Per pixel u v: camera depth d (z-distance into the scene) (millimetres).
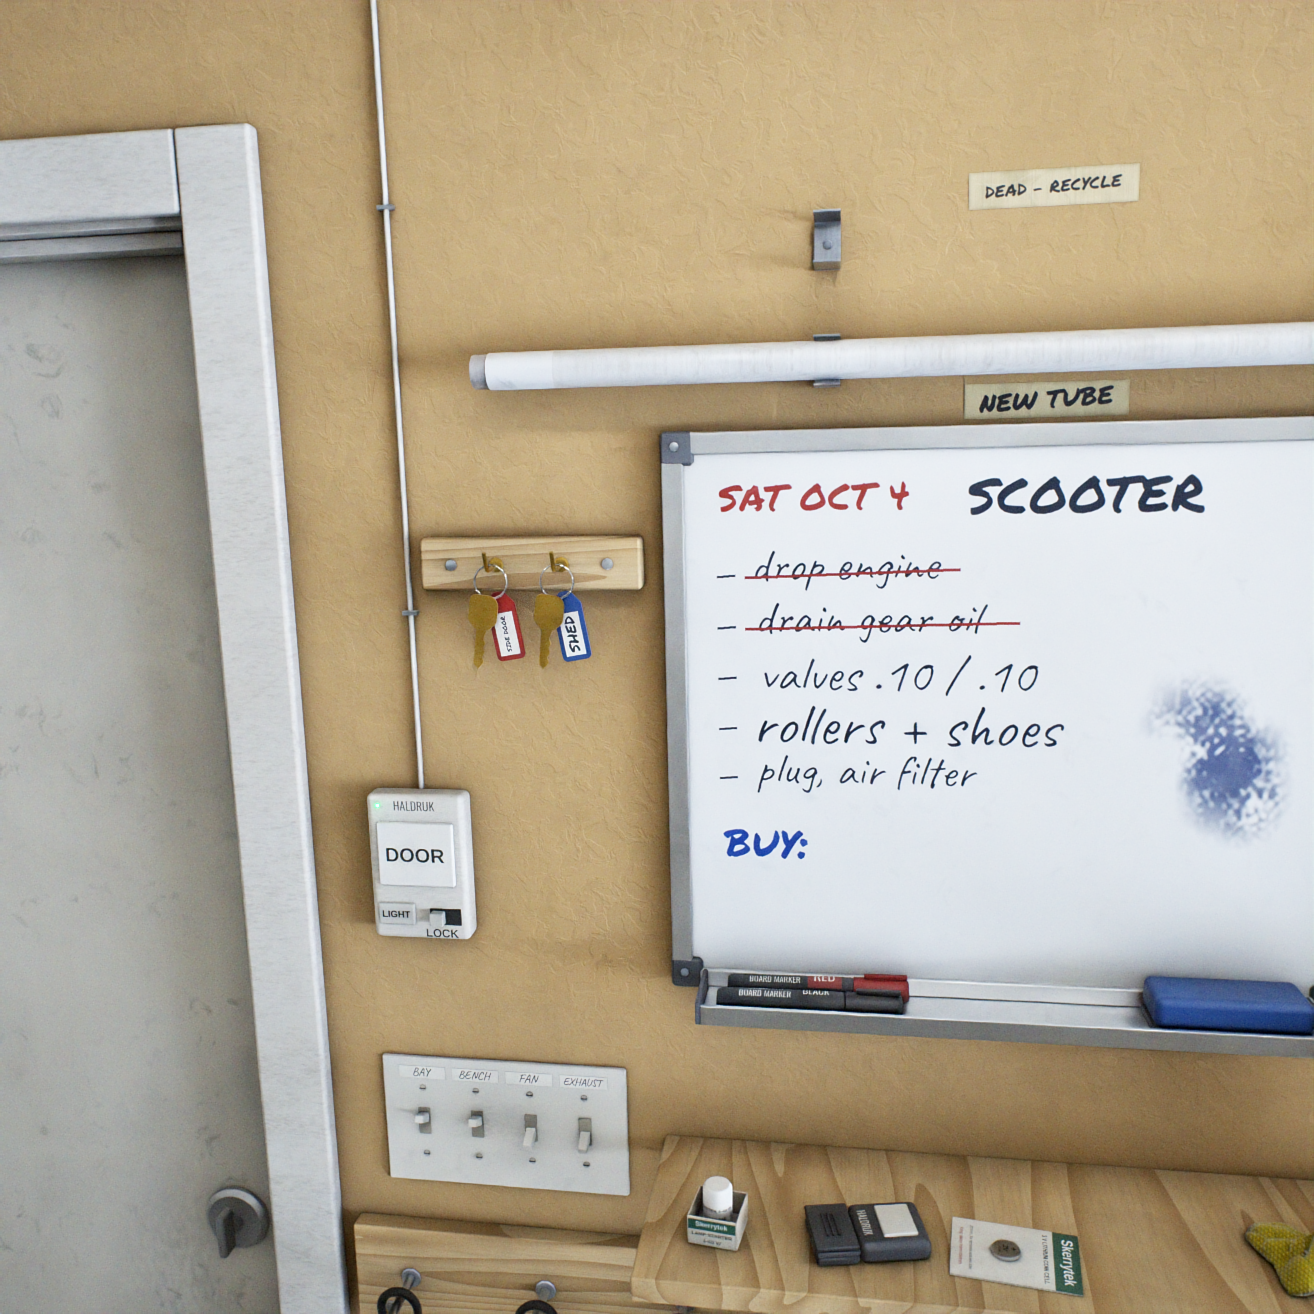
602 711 909
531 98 836
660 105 823
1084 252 797
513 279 861
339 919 978
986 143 795
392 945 974
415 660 922
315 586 928
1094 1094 902
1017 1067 908
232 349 888
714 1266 809
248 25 858
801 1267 806
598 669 904
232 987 1066
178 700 1023
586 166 839
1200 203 781
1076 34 774
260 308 879
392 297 873
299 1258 1025
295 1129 1002
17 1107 1127
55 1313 1165
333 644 935
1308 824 830
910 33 790
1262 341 745
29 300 979
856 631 856
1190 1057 885
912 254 815
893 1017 844
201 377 896
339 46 851
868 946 898
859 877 889
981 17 782
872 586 849
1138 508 810
